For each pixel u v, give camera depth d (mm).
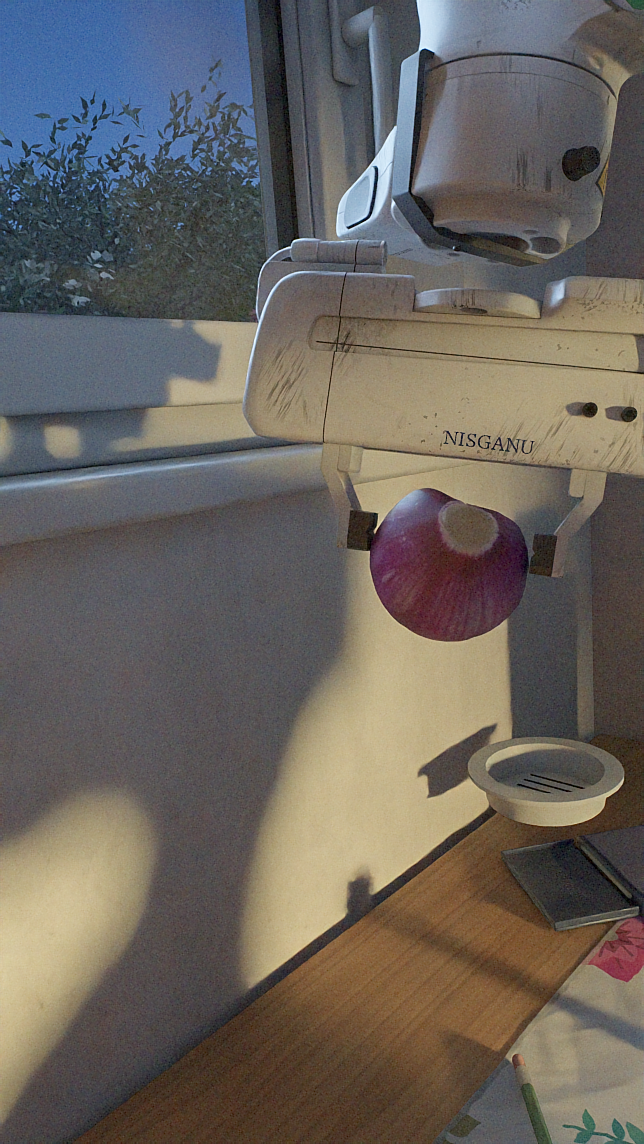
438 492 344
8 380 493
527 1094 466
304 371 355
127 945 505
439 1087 486
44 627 449
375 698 672
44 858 459
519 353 332
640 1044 505
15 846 445
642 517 908
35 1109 466
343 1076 499
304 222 707
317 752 624
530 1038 516
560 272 855
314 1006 561
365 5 739
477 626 345
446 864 722
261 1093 491
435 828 753
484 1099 474
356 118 705
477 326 336
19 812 445
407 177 323
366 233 384
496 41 299
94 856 483
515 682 845
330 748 635
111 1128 475
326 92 676
